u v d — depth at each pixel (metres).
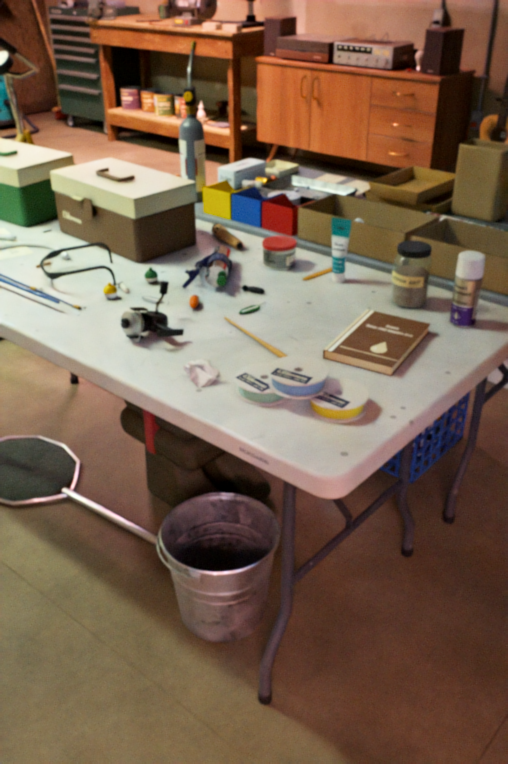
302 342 1.525
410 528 2.001
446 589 1.948
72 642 1.809
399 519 2.182
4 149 2.235
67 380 2.879
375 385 1.377
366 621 1.859
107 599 1.926
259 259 1.917
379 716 1.633
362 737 1.590
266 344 1.496
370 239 1.895
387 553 2.063
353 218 2.105
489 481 2.331
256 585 1.728
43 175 2.124
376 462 1.215
